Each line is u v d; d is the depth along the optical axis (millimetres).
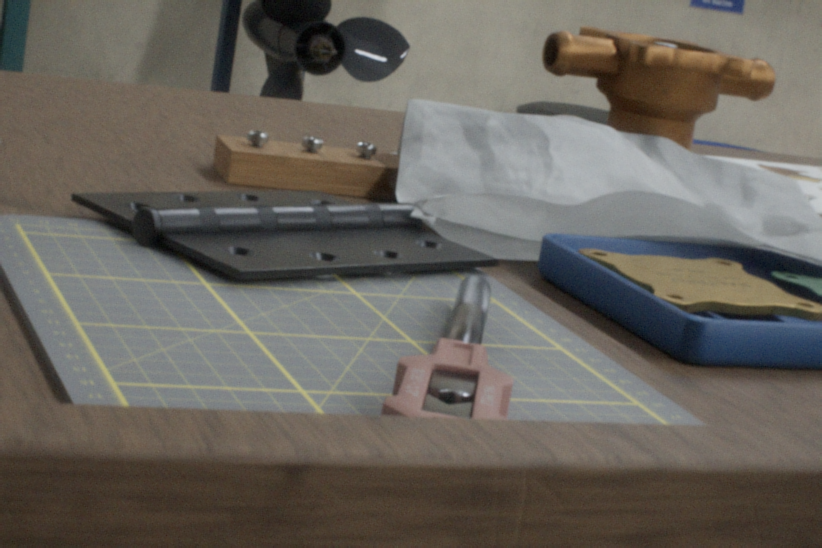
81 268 527
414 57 3782
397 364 435
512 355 511
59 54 3502
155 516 224
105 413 232
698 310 570
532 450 246
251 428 236
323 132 878
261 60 3660
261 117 893
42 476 217
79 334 460
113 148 744
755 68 872
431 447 240
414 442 241
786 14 4091
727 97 4095
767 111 4146
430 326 528
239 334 486
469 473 239
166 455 223
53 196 633
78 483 219
